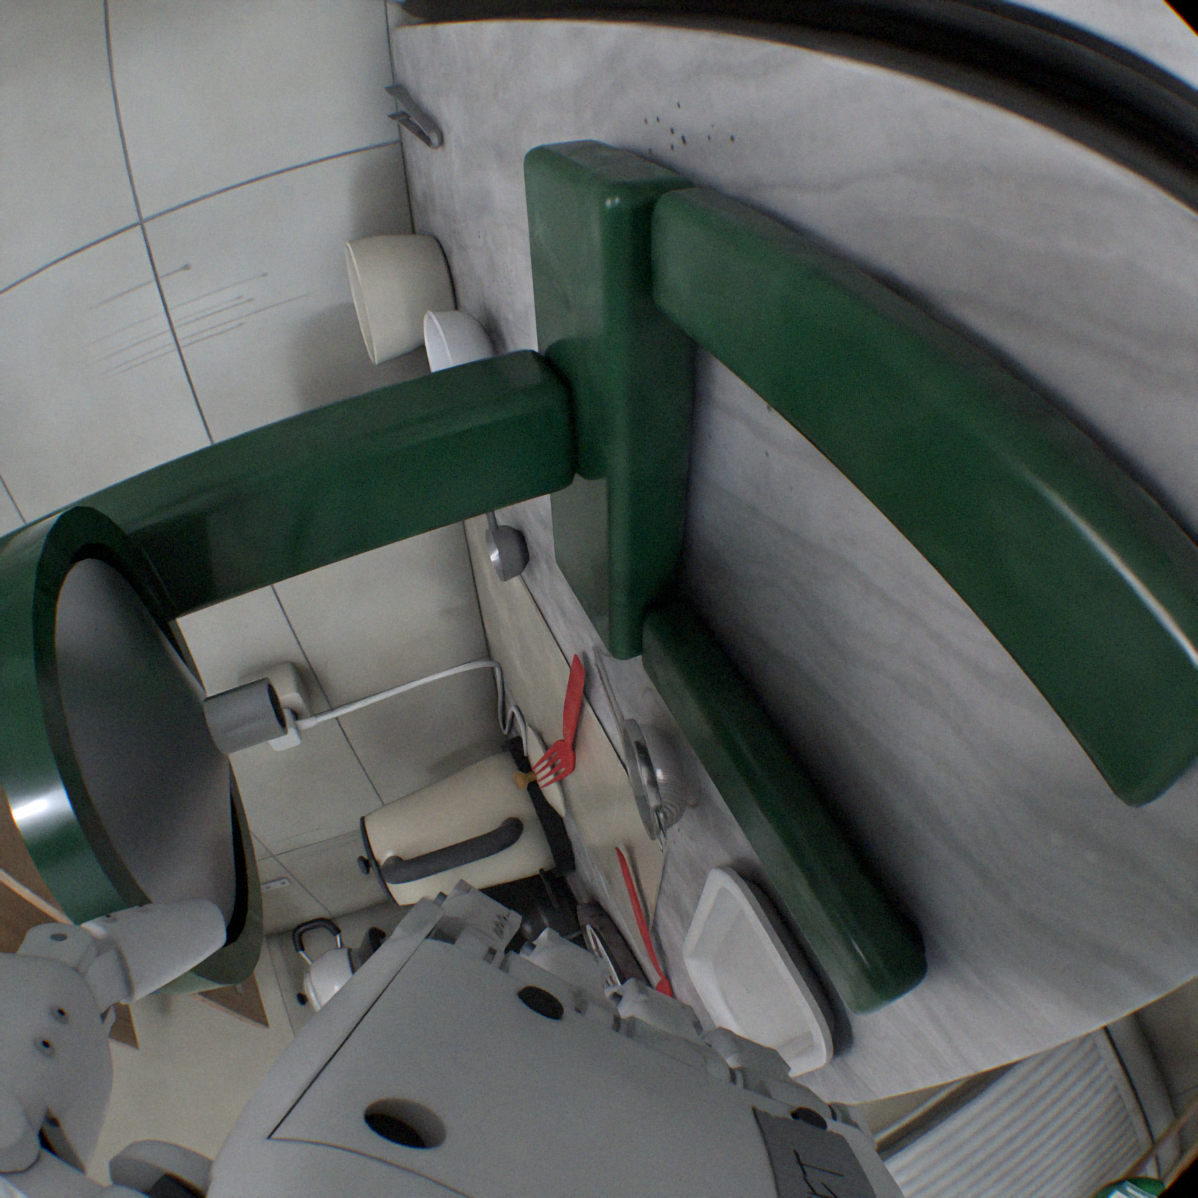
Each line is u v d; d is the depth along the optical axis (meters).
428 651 0.850
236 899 0.171
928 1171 0.734
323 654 0.786
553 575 0.447
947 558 0.100
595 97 0.186
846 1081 0.241
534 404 0.205
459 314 0.371
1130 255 0.065
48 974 0.060
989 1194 0.659
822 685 0.191
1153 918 0.086
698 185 0.160
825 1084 0.265
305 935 1.223
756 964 0.300
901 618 0.149
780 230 0.124
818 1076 0.271
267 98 0.386
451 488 0.213
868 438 0.109
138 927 0.089
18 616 0.104
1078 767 0.105
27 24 0.225
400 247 0.428
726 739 0.212
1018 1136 0.729
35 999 0.053
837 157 0.113
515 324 0.349
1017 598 0.088
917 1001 0.177
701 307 0.143
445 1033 0.057
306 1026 0.059
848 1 0.235
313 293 0.515
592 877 0.724
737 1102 0.071
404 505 0.211
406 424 0.197
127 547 0.171
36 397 0.454
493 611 0.720
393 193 0.482
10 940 0.724
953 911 0.153
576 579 0.277
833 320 0.107
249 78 0.368
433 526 0.221
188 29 0.314
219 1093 0.980
